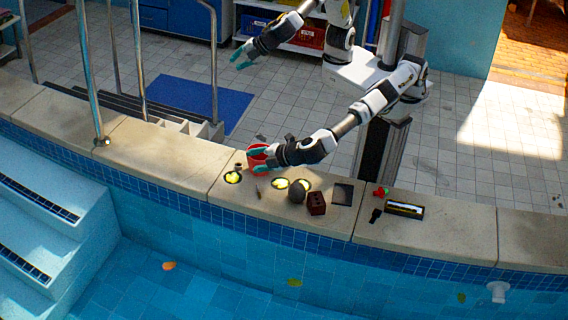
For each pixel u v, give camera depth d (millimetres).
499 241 1425
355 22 4397
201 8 4247
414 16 4229
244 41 4377
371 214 1556
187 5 4279
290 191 1572
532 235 1437
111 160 1692
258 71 4114
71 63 3953
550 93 4110
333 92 3890
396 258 1493
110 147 1755
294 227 1533
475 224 1507
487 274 1413
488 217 1538
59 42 4305
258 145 1734
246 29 4410
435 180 2944
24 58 3947
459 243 1426
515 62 4692
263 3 4188
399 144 2038
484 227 1492
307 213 1546
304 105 3682
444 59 4319
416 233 1474
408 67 1539
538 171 3025
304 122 3473
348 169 3018
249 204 1564
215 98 2958
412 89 1654
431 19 4189
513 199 2761
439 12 4134
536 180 2933
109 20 2950
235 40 4417
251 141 3217
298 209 1561
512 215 1541
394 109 1650
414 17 4233
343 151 3189
